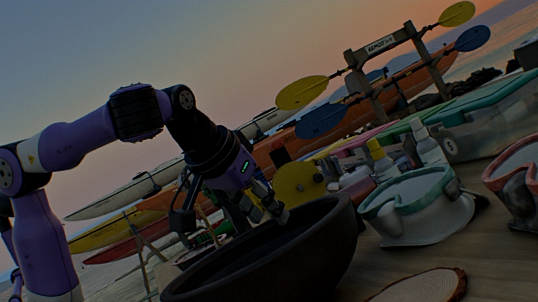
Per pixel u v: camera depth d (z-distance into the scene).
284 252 0.470
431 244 0.559
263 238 0.699
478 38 4.399
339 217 0.515
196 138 0.564
